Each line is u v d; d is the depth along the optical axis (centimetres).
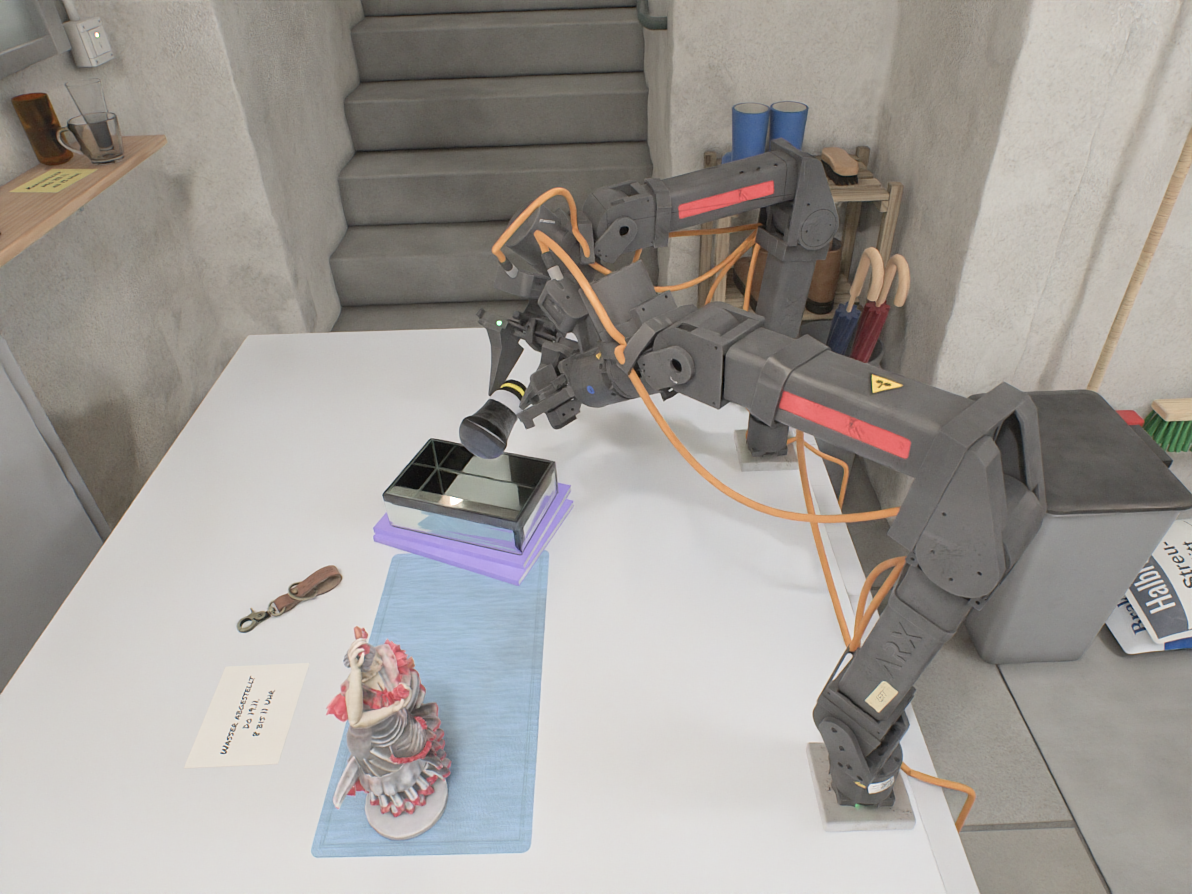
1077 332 181.9
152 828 79.1
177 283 217.0
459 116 292.7
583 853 76.0
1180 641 173.8
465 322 268.4
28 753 86.0
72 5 172.6
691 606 99.9
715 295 205.2
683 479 119.5
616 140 299.5
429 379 143.6
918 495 52.7
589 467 122.4
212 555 109.4
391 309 277.4
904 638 61.9
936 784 78.5
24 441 118.3
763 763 82.8
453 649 95.3
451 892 73.5
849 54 200.5
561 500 113.5
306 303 244.6
